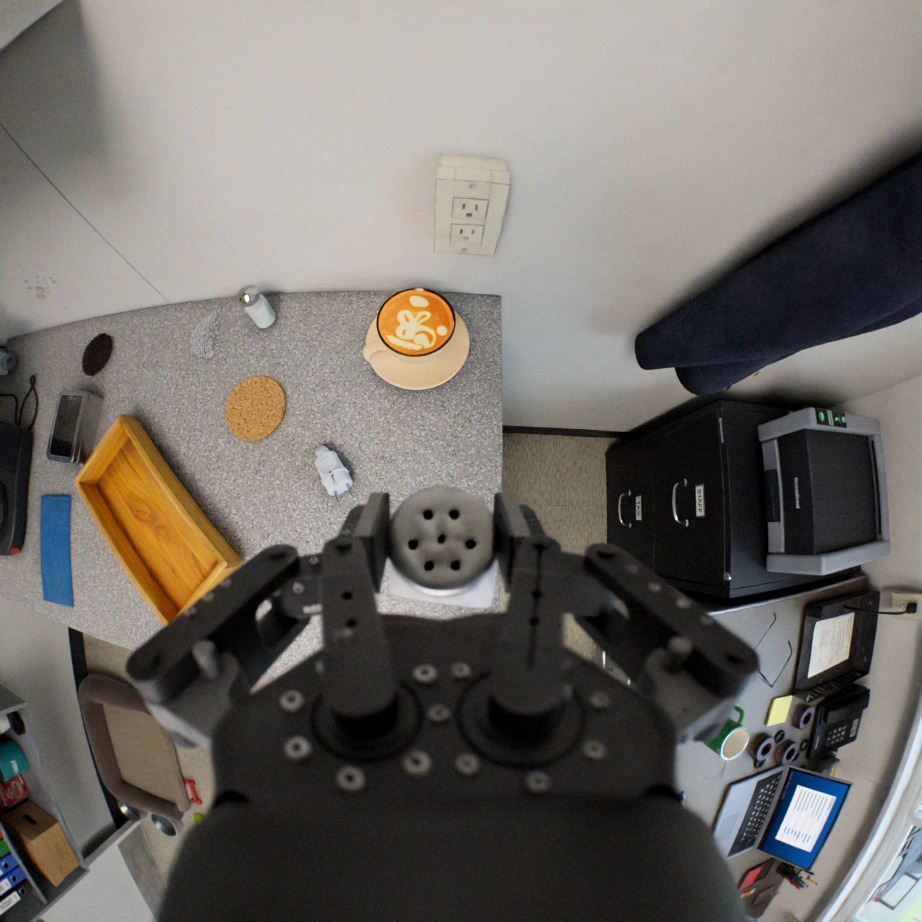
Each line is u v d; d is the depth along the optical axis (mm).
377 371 535
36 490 469
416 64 218
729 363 507
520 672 58
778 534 716
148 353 532
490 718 55
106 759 978
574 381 951
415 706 59
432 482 533
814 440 645
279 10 145
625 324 654
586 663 69
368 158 325
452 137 302
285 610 100
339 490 504
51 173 206
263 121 256
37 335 517
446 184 319
